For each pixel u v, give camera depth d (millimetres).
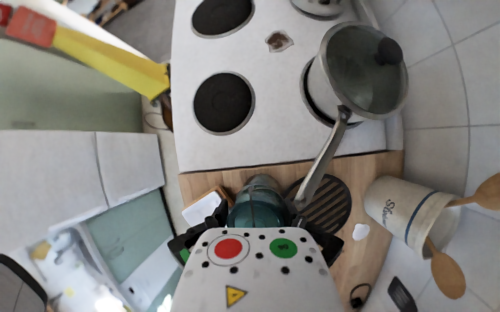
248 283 52
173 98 287
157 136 1269
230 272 59
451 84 98
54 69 321
